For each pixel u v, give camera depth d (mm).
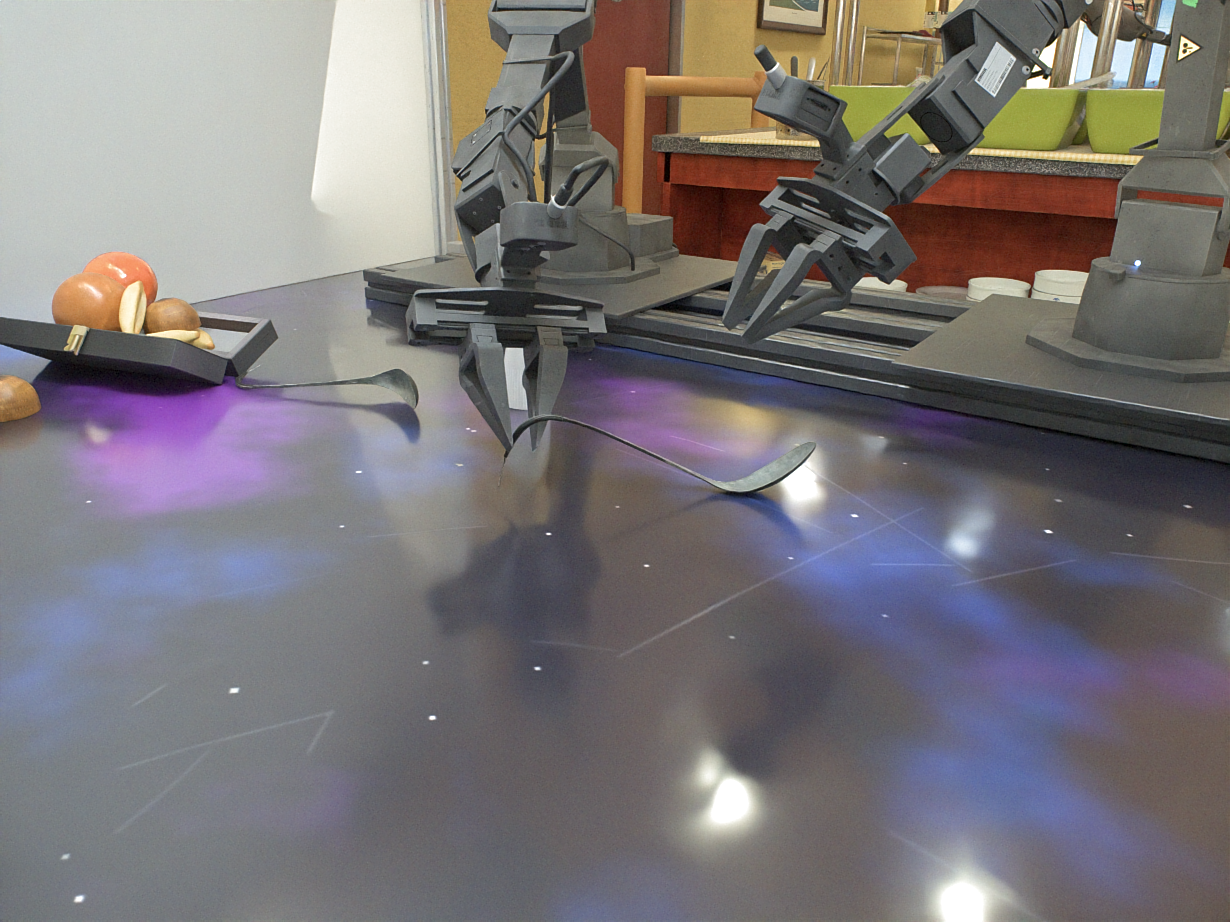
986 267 2336
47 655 496
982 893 356
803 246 637
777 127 2244
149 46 1141
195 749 428
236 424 827
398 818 389
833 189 637
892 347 1039
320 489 699
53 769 414
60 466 734
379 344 1080
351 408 870
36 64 1043
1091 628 531
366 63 1411
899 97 2065
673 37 4458
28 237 1076
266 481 711
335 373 973
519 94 816
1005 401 857
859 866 368
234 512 660
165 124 1178
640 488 707
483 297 690
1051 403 830
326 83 1361
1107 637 523
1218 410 749
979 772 419
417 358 1028
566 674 485
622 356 1044
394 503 677
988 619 539
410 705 459
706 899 352
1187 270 851
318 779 410
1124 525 657
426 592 561
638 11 4215
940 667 494
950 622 536
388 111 1466
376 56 1424
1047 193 1939
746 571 589
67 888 354
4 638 510
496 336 687
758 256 686
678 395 917
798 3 5336
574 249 1200
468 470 736
